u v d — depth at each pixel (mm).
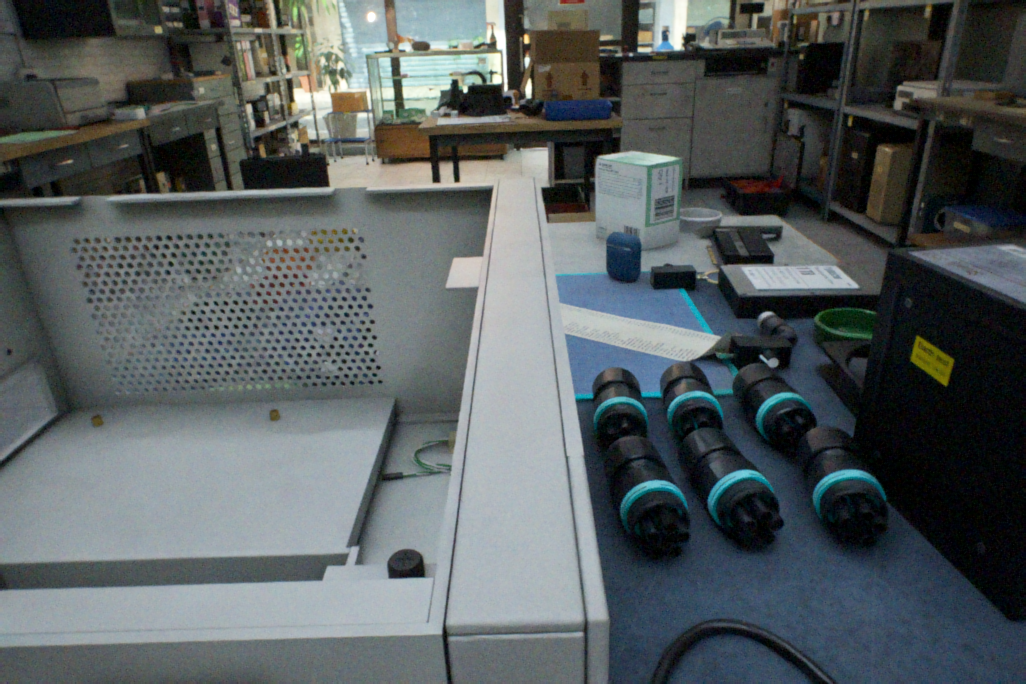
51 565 199
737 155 4823
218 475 447
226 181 4333
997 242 410
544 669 118
